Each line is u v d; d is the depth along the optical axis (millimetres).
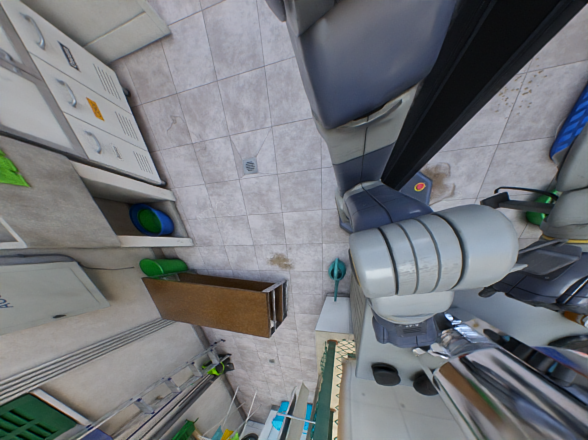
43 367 996
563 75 652
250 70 846
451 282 70
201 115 987
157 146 1131
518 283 183
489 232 58
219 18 782
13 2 635
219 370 2092
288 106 880
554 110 697
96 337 1206
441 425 407
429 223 68
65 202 758
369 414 440
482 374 191
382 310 123
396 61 81
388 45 76
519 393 158
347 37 72
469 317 273
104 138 889
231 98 917
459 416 196
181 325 1846
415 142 380
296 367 2056
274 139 964
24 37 660
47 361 1008
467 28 178
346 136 123
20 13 648
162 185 1264
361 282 81
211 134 1024
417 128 332
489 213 60
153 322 1548
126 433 1412
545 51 636
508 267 60
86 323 1155
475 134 780
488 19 171
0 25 616
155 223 1393
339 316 949
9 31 631
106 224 891
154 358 1594
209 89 919
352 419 432
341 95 91
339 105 96
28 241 675
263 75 843
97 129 863
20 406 916
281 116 906
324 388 537
